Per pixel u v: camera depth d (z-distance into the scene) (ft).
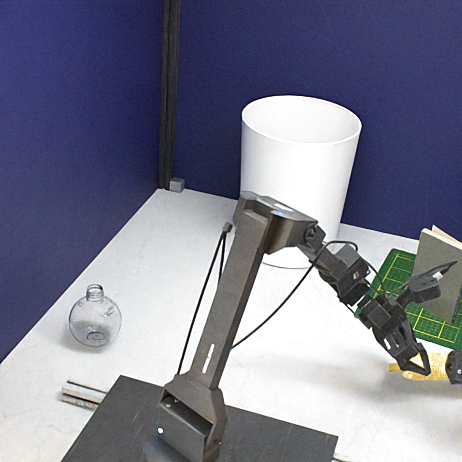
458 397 4.859
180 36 6.207
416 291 4.478
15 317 4.867
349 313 5.494
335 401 4.751
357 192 6.347
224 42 6.121
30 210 4.760
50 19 4.509
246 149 5.638
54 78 4.696
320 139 6.143
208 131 6.503
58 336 5.066
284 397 4.748
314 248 3.663
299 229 3.515
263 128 6.079
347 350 5.158
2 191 4.414
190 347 5.069
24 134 4.507
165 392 3.808
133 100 5.879
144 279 5.655
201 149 6.597
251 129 5.503
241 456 4.134
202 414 3.652
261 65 6.114
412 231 6.354
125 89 5.700
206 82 6.315
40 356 4.895
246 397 4.725
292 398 4.746
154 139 6.455
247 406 4.662
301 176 5.476
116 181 5.900
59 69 4.729
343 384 4.882
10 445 4.283
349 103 6.038
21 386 4.665
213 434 3.634
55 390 4.657
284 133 6.171
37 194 4.800
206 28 6.114
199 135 6.544
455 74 5.706
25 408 4.519
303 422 4.586
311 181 5.504
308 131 6.155
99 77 5.260
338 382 4.894
